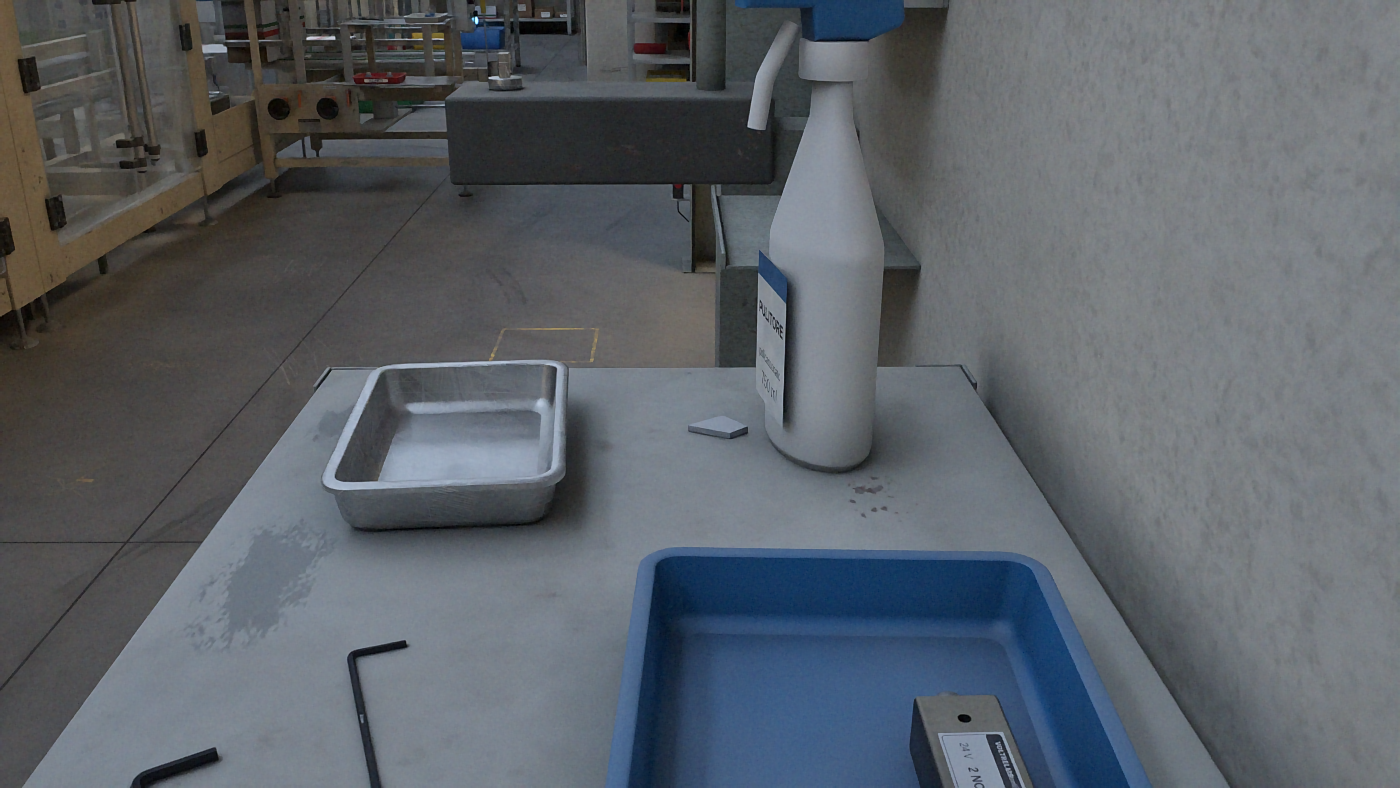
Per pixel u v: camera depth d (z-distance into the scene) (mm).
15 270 3312
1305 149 386
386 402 684
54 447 2769
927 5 888
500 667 462
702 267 4248
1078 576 529
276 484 611
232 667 459
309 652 469
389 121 5524
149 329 3587
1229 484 443
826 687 446
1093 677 399
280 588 515
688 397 727
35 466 2670
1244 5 426
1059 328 641
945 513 586
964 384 751
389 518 557
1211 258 457
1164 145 500
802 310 601
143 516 2449
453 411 695
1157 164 508
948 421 695
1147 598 522
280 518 576
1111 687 451
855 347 600
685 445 661
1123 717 434
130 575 2225
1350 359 361
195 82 4601
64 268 3612
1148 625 520
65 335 3532
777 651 468
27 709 1835
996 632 479
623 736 369
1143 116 522
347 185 5583
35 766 1709
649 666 423
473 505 558
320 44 5162
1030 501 599
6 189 3263
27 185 3374
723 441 666
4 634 2031
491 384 698
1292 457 397
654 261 4338
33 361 3319
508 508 561
